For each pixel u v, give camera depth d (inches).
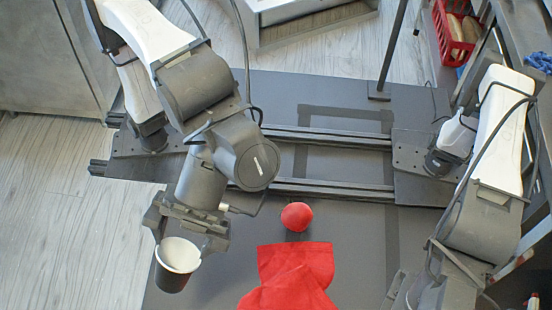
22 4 49.15
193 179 19.51
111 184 67.93
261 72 44.69
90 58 58.48
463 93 23.01
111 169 36.16
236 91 19.35
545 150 32.91
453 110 58.75
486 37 50.11
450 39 68.98
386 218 35.84
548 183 31.90
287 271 32.92
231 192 36.91
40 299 56.48
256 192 36.72
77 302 56.79
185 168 19.85
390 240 34.73
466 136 27.21
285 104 42.39
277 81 44.04
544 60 38.31
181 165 36.59
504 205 16.50
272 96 42.92
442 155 32.44
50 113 69.60
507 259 15.79
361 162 38.89
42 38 54.38
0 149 71.00
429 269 16.33
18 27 52.69
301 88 43.59
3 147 71.27
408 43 88.16
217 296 31.88
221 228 19.30
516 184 16.21
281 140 39.47
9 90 65.03
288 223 33.33
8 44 55.64
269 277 32.44
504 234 15.15
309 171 38.25
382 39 88.49
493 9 45.27
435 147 31.67
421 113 42.26
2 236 61.61
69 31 53.24
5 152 70.67
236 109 17.64
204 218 19.23
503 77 19.23
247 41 85.92
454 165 36.76
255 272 33.05
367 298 32.02
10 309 55.09
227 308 31.38
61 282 58.27
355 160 39.00
